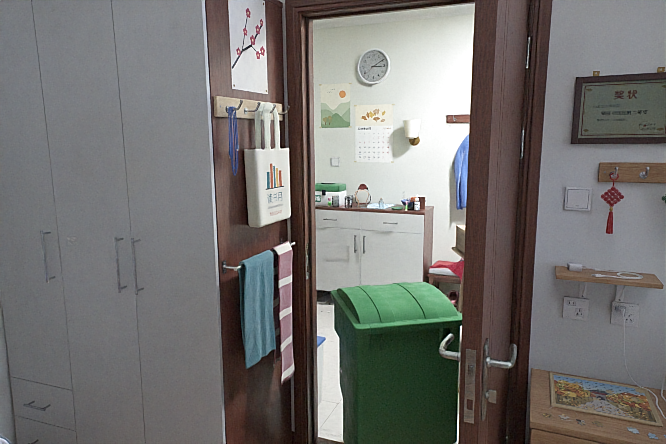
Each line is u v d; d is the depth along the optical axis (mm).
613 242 1822
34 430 2305
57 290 2110
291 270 2157
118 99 1832
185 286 1854
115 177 1897
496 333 1449
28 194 2083
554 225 1886
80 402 2164
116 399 2081
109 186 1915
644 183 1758
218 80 1742
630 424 1603
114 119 1854
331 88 4616
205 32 1666
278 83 2140
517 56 1506
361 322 2042
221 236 1809
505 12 1138
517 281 1955
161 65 1739
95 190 1944
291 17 2128
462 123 4231
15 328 2246
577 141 1798
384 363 2077
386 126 4478
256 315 1916
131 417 2065
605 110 1760
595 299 1874
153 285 1912
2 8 1969
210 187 1744
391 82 4401
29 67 1968
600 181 1793
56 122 1962
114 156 1882
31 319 2198
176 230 1829
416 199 4121
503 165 1339
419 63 4286
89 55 1849
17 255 2167
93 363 2099
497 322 1459
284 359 2155
